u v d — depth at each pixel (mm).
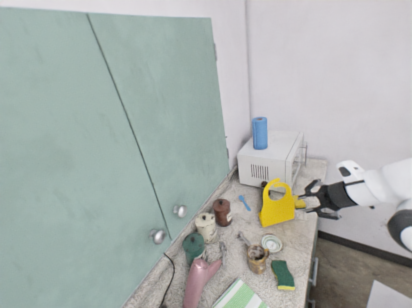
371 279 1693
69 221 354
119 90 398
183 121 568
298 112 1592
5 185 285
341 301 1592
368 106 1366
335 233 1940
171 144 537
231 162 1590
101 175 387
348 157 1567
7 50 272
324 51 1348
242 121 1676
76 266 375
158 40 465
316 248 1965
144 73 441
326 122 1528
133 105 426
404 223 447
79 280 383
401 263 1755
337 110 1459
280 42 1445
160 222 539
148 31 440
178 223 606
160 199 528
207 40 621
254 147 1421
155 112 478
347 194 588
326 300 1608
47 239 332
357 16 1209
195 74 590
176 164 564
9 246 297
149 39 444
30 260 319
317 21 1302
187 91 568
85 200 370
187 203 633
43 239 328
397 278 1679
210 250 1078
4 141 278
